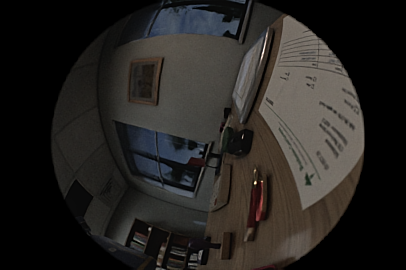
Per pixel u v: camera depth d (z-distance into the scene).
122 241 0.809
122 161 1.419
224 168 0.307
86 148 0.794
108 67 0.594
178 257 0.892
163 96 0.773
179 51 0.556
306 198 0.052
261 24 0.321
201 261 0.142
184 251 1.023
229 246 0.113
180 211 1.892
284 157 0.105
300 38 0.050
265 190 0.109
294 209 0.059
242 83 0.355
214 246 0.115
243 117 0.277
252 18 0.298
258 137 0.194
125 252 0.201
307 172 0.064
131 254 0.215
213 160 1.075
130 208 1.565
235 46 0.496
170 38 0.484
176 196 1.720
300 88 0.086
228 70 0.612
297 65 0.083
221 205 0.252
